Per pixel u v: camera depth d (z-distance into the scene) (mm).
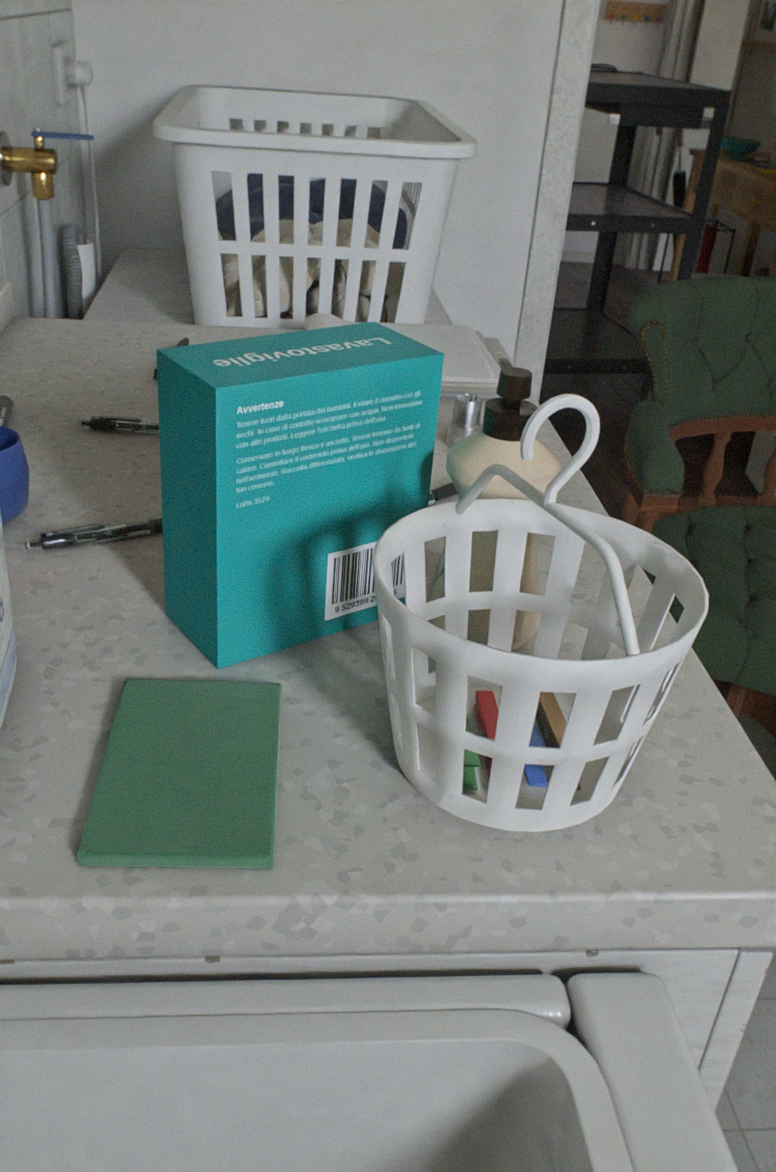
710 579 1690
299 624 645
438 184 1231
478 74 1729
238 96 1648
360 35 1687
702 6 5163
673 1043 465
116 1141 473
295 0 1655
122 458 883
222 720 568
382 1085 470
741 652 1604
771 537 1825
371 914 479
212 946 481
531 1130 478
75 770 537
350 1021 464
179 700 581
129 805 505
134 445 909
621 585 456
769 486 1936
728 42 5232
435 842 509
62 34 1553
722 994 527
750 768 575
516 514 588
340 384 581
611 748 492
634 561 567
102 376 1057
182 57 1682
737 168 3653
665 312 1630
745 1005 536
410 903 478
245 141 1166
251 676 619
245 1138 479
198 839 489
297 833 508
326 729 580
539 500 501
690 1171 414
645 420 1613
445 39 1699
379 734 579
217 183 1689
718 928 502
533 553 635
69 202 1632
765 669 1604
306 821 515
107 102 1706
